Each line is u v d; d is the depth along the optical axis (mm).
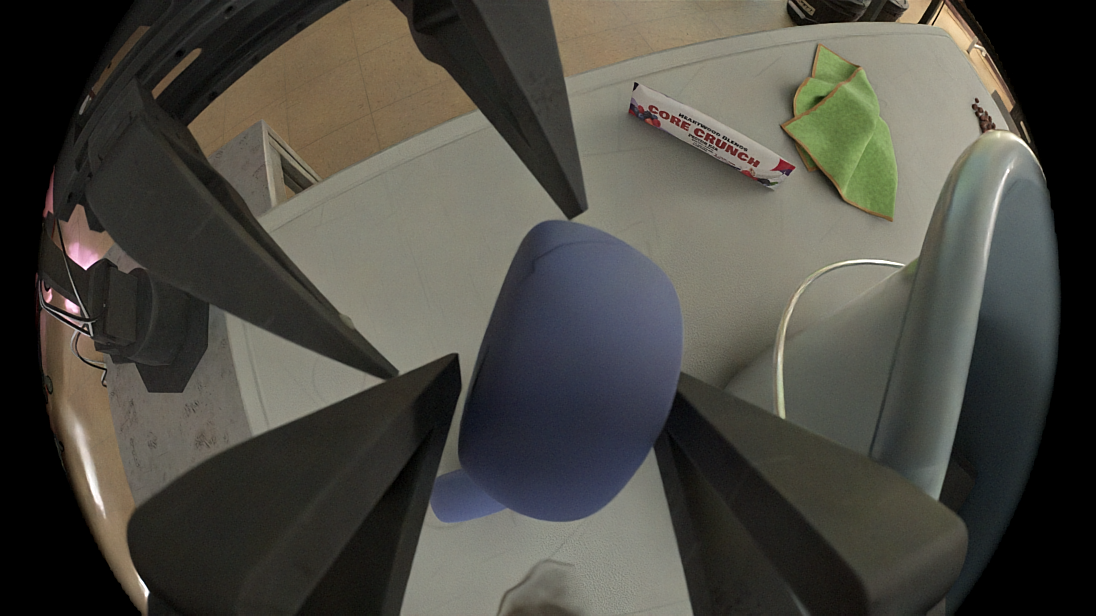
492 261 350
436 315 343
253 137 534
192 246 59
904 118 374
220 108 1327
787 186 356
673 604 285
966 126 374
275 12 83
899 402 65
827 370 144
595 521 304
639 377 67
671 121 346
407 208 364
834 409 123
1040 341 123
